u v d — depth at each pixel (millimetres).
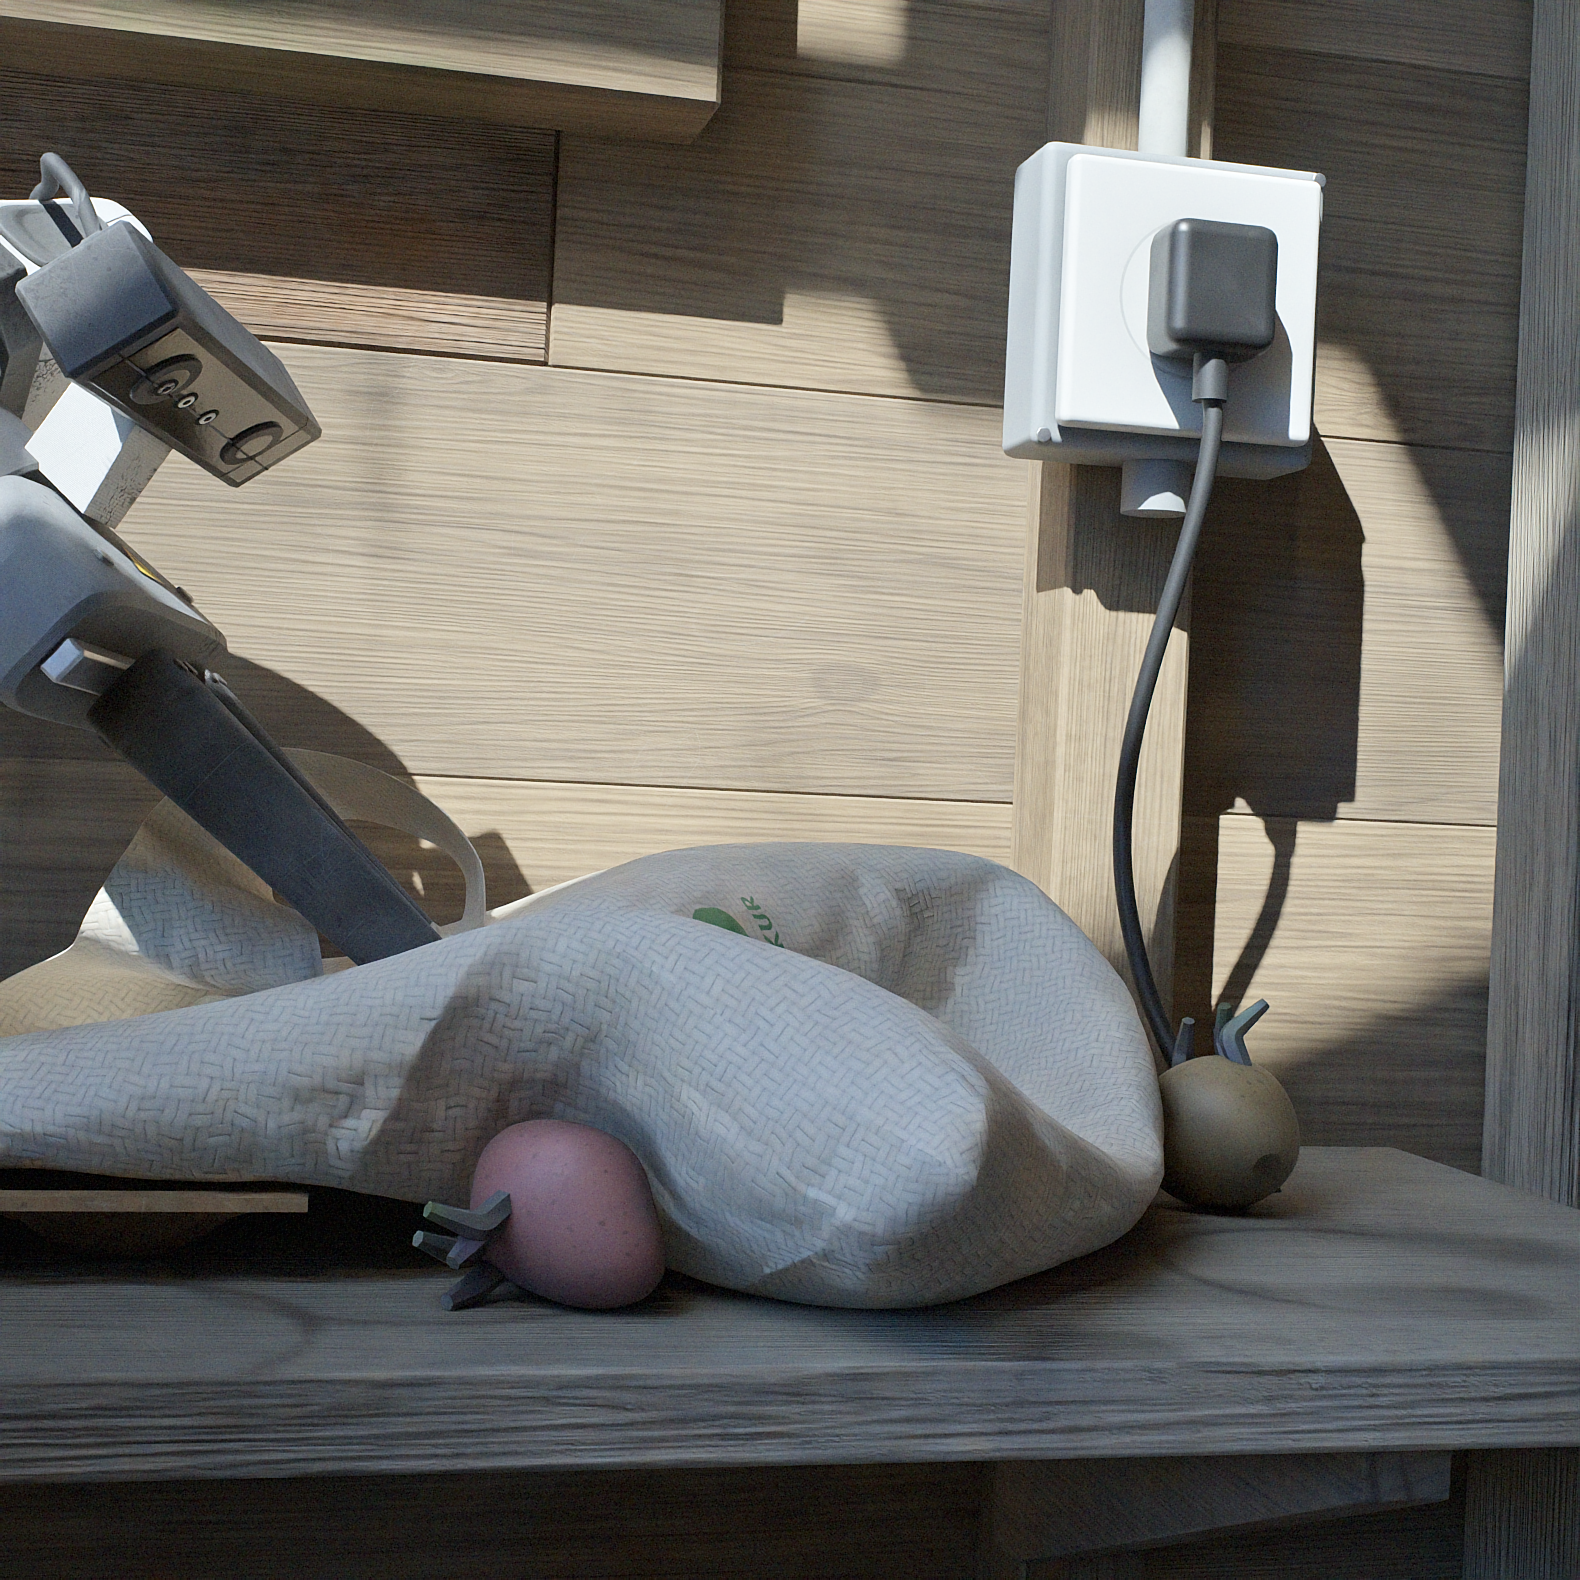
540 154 731
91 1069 472
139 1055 471
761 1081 444
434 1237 455
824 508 753
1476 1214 629
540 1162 456
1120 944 730
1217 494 786
